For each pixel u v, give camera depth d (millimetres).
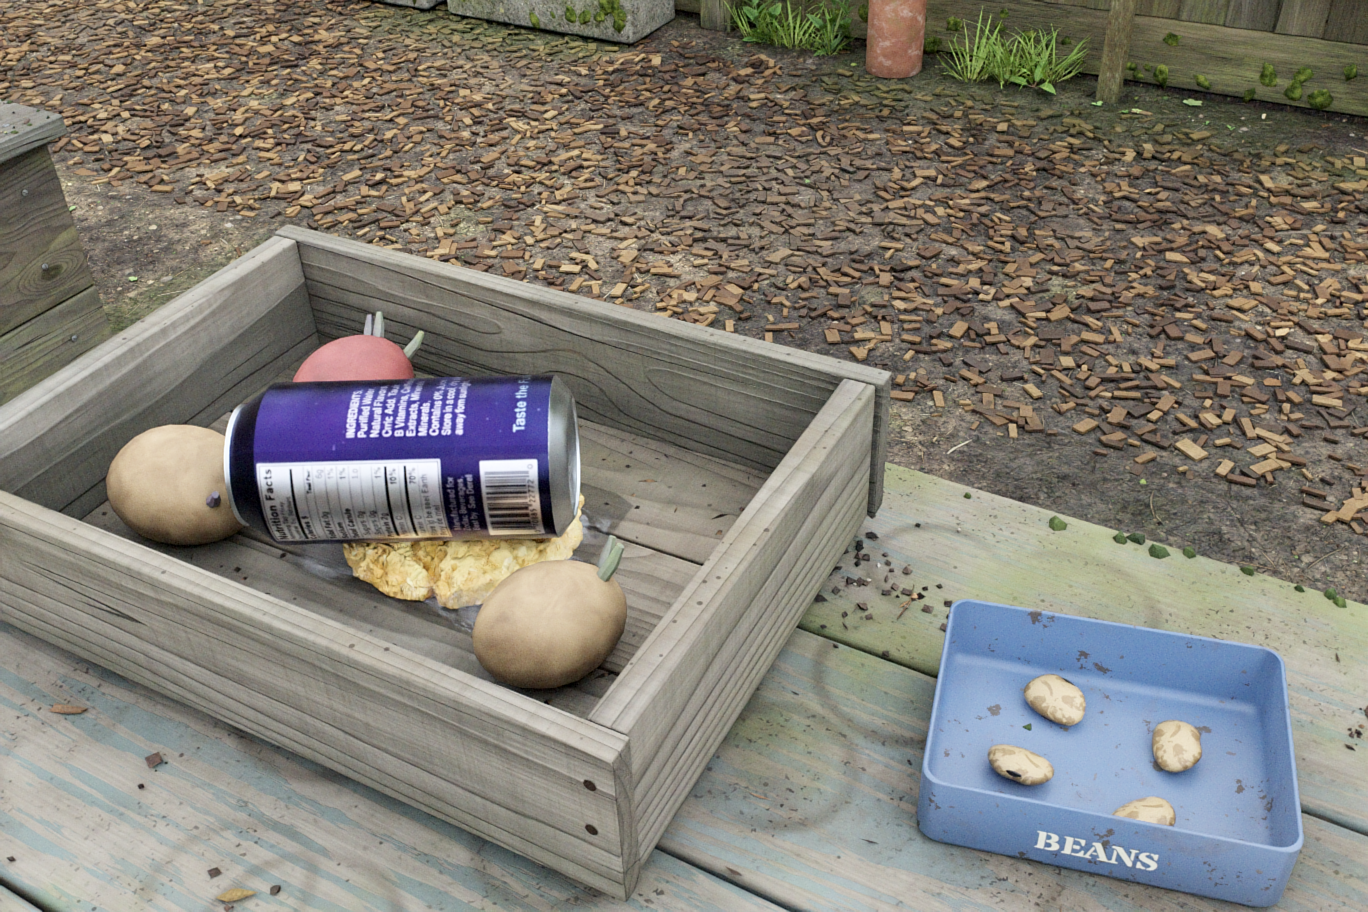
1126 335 2115
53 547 442
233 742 462
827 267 2328
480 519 459
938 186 2570
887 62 2997
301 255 608
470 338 585
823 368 501
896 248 2363
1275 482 1802
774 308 2221
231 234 2489
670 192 2574
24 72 3244
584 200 2572
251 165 2761
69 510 527
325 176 2706
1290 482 1801
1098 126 2759
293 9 3576
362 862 420
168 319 549
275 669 414
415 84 3085
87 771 454
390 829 430
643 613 478
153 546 518
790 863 414
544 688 443
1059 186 2553
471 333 583
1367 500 1756
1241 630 489
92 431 527
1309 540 1695
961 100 2900
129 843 429
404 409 456
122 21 3538
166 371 554
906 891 405
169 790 446
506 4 3355
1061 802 427
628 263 2353
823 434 468
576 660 430
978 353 2086
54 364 1866
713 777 443
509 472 450
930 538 537
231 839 429
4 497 454
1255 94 2826
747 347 515
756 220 2482
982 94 2917
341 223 2530
